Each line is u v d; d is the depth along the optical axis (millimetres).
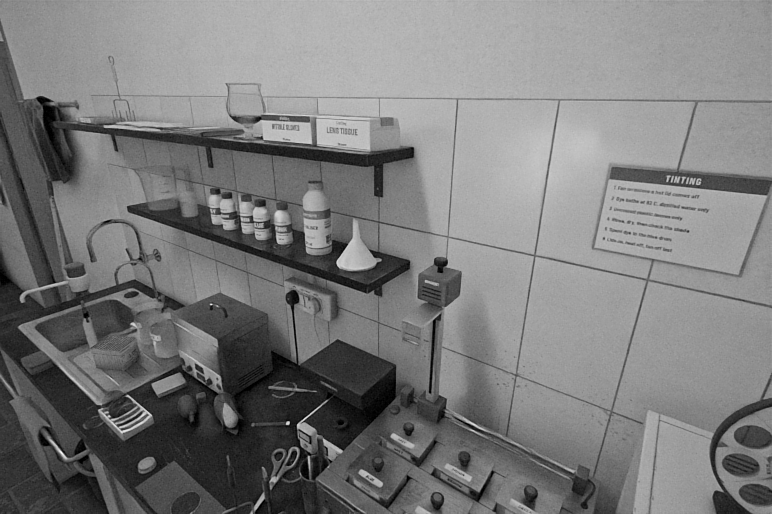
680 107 625
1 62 2943
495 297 913
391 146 861
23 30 2033
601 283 770
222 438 1142
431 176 916
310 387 1345
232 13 1140
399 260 1019
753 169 598
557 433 924
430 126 881
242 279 1513
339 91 1004
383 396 1046
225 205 1208
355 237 963
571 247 783
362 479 794
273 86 1132
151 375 1393
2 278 4144
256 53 1132
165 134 1192
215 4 1170
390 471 812
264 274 1418
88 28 1643
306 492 901
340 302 1227
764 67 565
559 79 717
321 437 882
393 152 857
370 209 1050
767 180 590
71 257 2687
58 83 1976
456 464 829
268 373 1391
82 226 2383
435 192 922
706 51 595
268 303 1460
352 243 965
